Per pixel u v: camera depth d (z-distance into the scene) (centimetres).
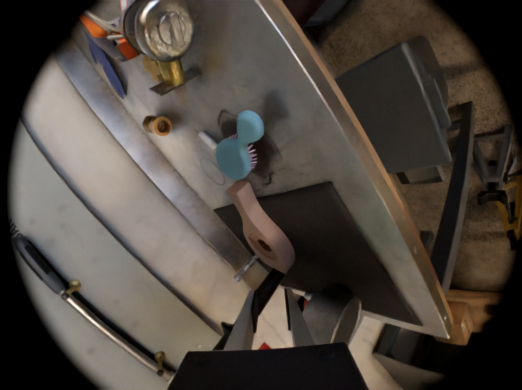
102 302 41.4
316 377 7.2
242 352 8.9
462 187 45.8
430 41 68.5
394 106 51.5
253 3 16.2
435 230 118.8
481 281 116.9
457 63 67.2
